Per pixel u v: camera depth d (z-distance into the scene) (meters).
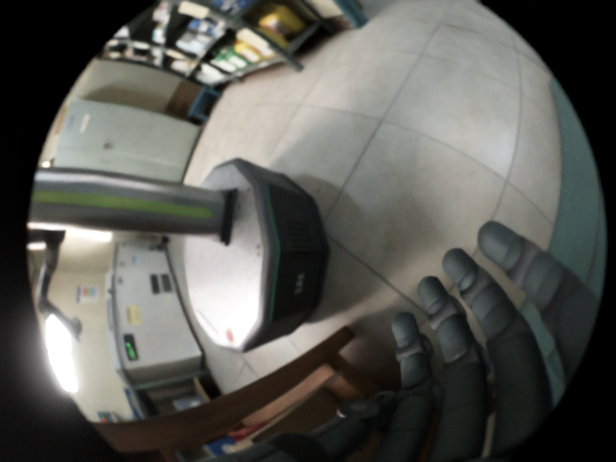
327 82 0.584
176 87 1.102
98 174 0.140
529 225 0.232
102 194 0.155
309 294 0.448
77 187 0.098
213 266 0.460
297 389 0.408
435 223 0.390
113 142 0.724
